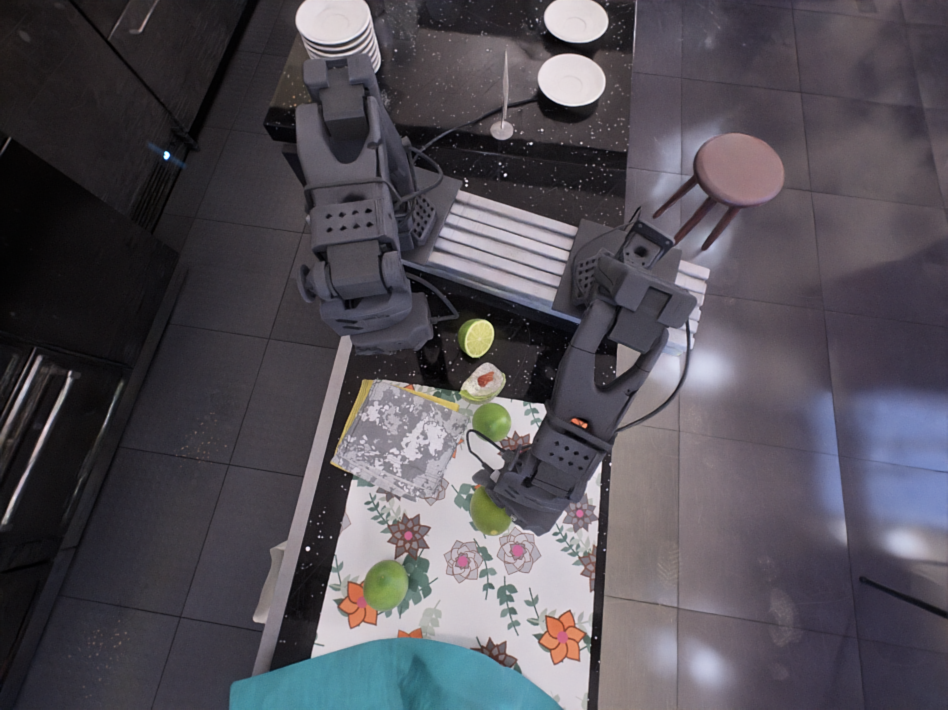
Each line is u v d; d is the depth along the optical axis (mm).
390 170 349
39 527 1101
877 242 1630
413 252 506
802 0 2029
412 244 465
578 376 278
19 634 1087
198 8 1598
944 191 1703
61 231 1052
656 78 1874
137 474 1354
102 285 1182
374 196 243
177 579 1265
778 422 1418
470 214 530
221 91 1835
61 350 1097
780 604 1255
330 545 451
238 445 1384
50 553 1149
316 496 466
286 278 1567
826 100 1843
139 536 1300
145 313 1341
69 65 1183
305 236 1621
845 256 1610
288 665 418
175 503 1329
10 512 990
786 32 1964
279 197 1674
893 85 1871
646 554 1294
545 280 503
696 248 1616
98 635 1220
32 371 1029
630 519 1324
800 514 1331
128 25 1336
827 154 1755
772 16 1995
